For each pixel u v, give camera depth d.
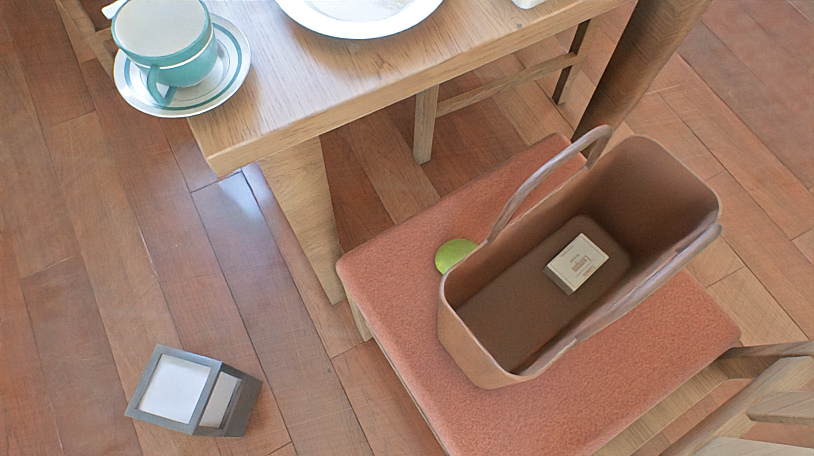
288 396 1.101
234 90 0.458
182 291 1.190
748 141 1.366
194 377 0.849
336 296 1.139
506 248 0.616
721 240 1.254
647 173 0.620
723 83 1.440
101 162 1.321
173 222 1.258
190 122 0.469
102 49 1.278
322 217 0.759
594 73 1.451
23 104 1.388
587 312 0.641
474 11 0.525
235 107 0.476
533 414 0.656
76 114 1.378
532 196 0.779
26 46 1.465
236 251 1.230
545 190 0.784
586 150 1.127
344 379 1.116
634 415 0.660
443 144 1.354
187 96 0.474
